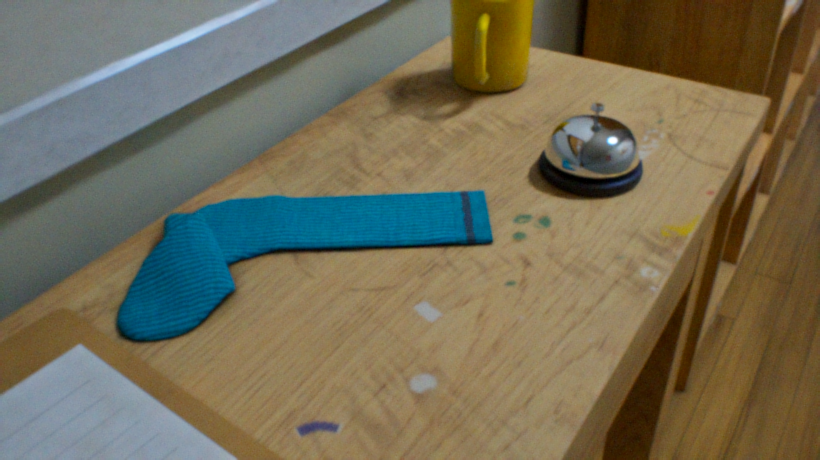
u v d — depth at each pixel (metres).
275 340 0.469
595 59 1.278
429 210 0.573
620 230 0.554
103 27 0.511
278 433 0.409
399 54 0.834
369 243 0.542
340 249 0.545
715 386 1.553
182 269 0.502
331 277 0.519
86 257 0.557
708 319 1.574
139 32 0.537
